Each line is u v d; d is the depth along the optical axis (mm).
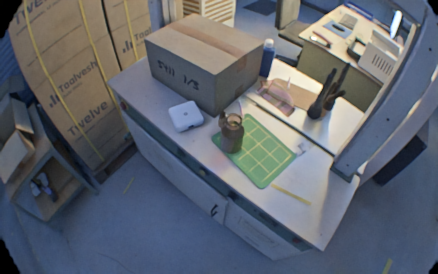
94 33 806
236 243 1253
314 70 1303
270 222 686
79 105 972
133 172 1477
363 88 1124
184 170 895
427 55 259
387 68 920
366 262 1134
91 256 1109
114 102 1178
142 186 1425
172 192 1417
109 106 1163
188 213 1345
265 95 864
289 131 780
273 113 825
